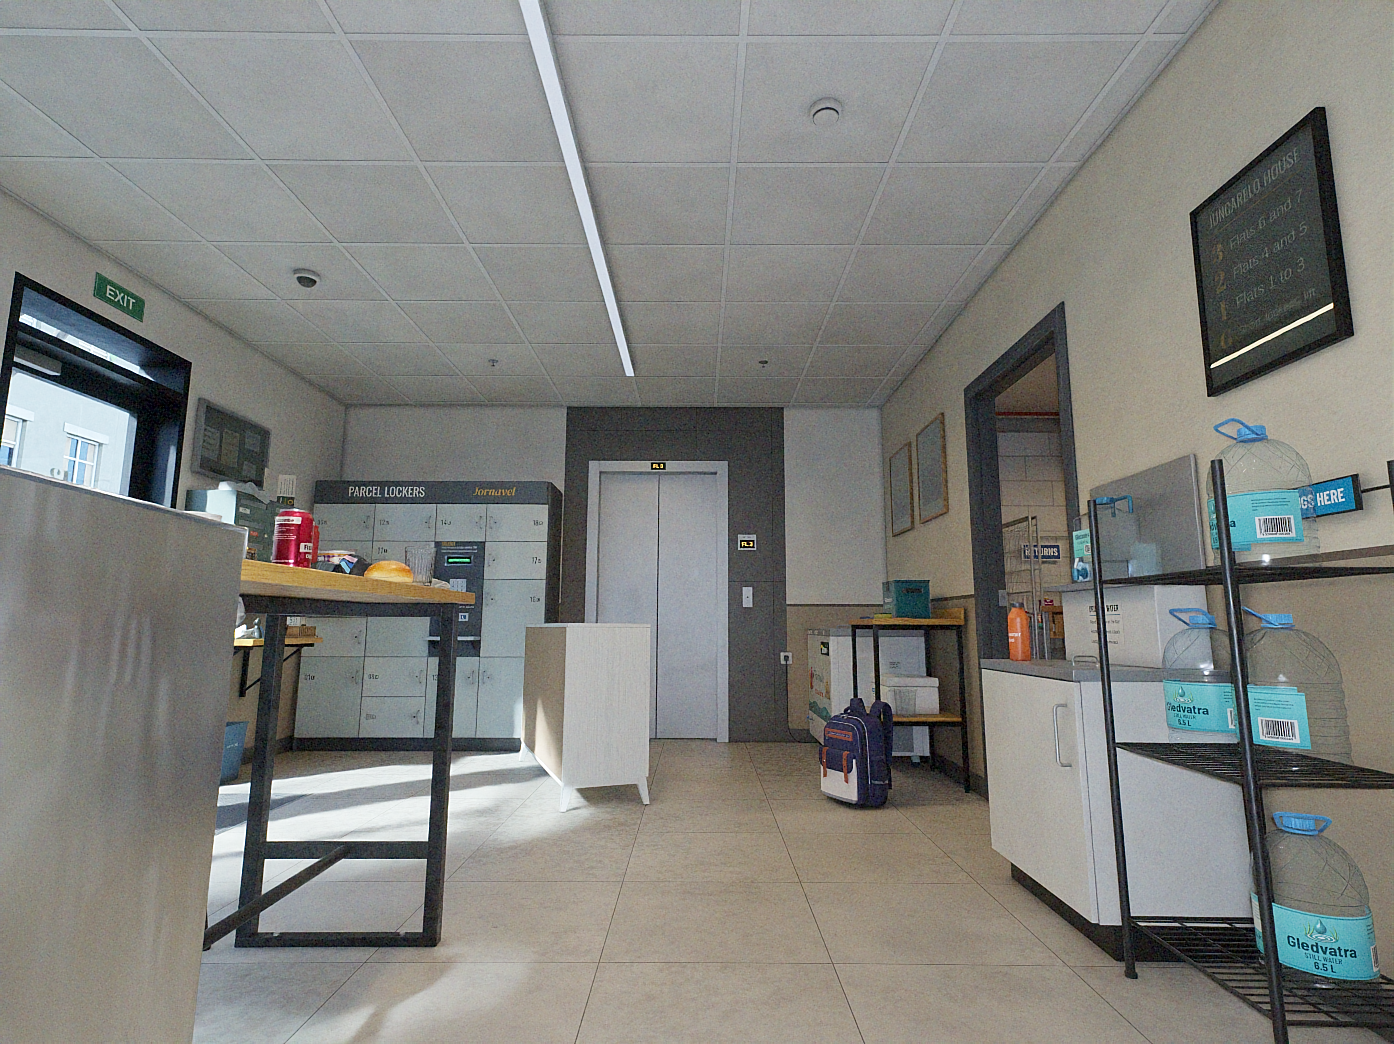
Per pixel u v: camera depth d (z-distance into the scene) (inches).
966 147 106.36
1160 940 67.45
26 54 90.53
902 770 174.29
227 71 92.71
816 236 130.40
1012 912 87.94
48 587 11.29
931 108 98.43
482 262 140.20
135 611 13.30
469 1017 63.97
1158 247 92.10
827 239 131.40
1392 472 59.99
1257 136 76.15
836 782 140.54
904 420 204.47
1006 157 108.62
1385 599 61.82
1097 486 105.65
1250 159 77.06
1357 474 63.29
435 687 199.52
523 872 101.24
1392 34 61.74
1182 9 83.06
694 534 229.83
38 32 87.04
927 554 183.53
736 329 171.09
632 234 129.94
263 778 80.45
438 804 80.01
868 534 224.75
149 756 13.79
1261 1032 62.63
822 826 124.99
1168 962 75.33
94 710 12.33
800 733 215.80
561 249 135.21
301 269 143.15
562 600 221.87
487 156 108.71
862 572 223.01
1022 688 91.58
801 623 220.74
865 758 137.71
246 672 179.10
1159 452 91.59
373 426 230.08
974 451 152.57
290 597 68.25
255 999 67.21
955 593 163.51
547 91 92.88
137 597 13.34
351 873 100.93
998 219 124.98
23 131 104.49
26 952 11.08
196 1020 63.76
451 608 83.17
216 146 107.09
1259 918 60.35
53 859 11.54
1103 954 76.96
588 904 89.67
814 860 106.81
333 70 92.30
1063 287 115.80
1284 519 61.24
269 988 69.21
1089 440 107.86
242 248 135.75
